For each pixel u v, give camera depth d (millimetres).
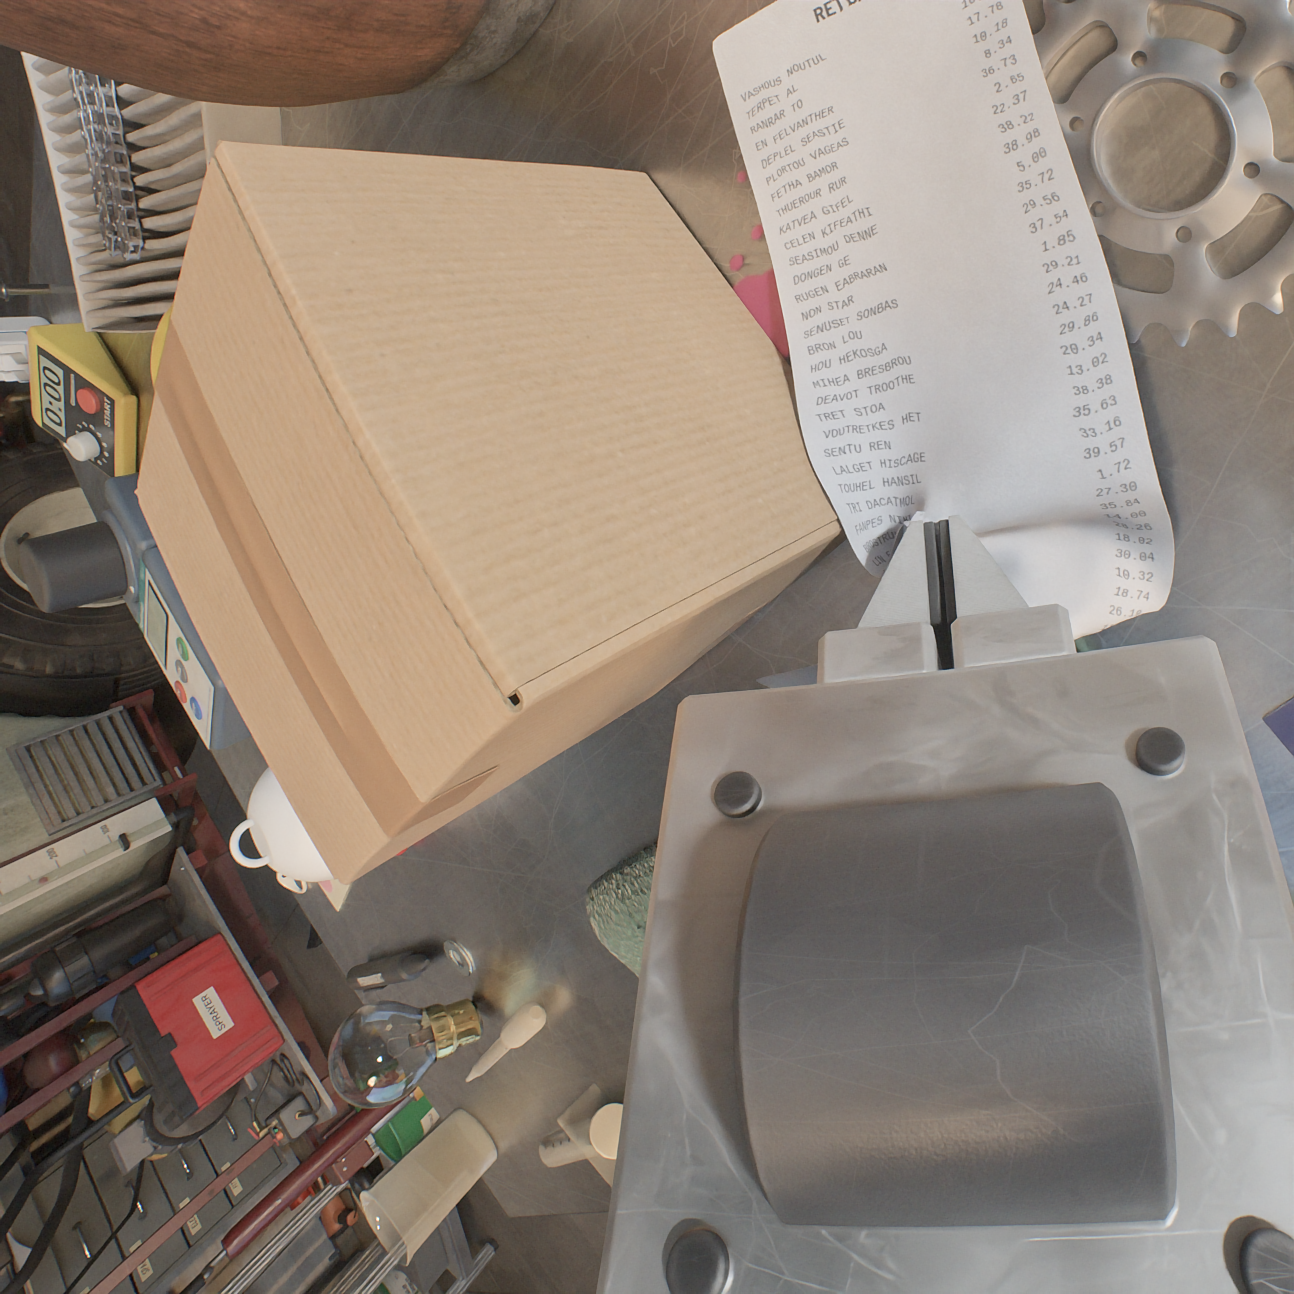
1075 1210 61
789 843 81
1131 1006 61
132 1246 2478
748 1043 65
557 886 291
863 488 171
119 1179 2534
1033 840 75
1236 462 147
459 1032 343
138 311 325
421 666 107
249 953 1863
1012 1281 61
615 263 164
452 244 134
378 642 112
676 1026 83
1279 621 149
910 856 76
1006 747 101
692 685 228
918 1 155
